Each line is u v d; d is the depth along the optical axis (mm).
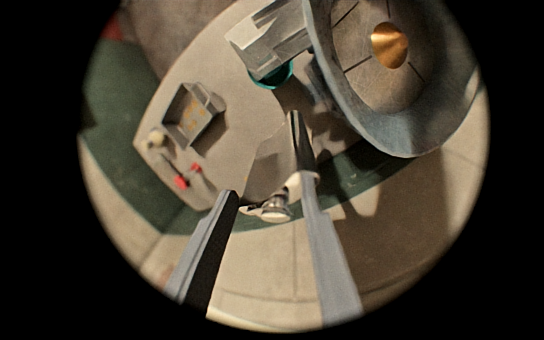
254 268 179
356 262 115
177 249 324
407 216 123
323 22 66
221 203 80
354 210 197
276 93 320
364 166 272
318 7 58
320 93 282
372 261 103
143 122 371
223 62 293
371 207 180
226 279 166
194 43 271
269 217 72
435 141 77
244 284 147
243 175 425
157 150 418
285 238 223
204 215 501
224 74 305
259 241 245
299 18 102
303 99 322
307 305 84
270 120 347
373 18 88
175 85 316
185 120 354
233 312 90
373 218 160
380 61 103
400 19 82
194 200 522
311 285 113
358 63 107
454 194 85
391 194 172
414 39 88
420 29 82
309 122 344
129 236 314
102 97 459
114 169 434
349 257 128
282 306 92
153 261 277
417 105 108
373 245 123
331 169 340
